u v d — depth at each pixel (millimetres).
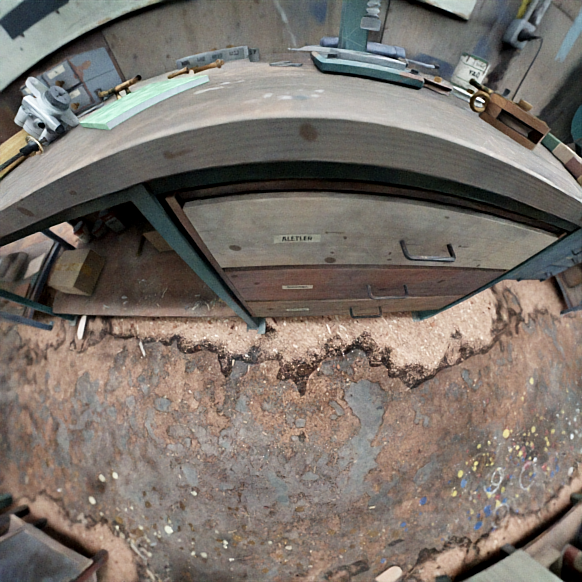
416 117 123
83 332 843
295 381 822
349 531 533
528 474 536
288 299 556
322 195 227
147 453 638
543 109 358
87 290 722
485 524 460
